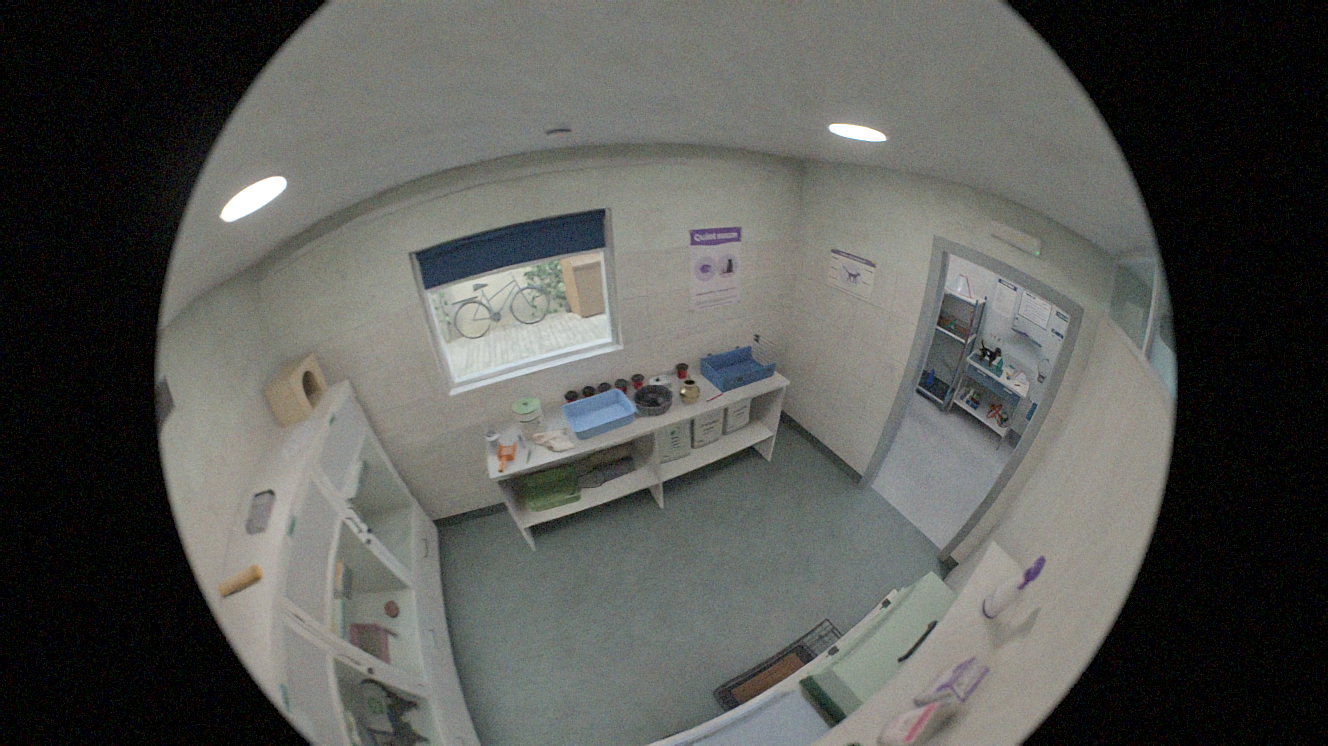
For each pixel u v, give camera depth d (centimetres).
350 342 139.1
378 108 28.5
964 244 128.8
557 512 216.5
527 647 153.1
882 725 26.4
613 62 43.6
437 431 194.1
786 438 319.2
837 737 27.8
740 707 65.9
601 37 31.7
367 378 154.0
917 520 214.7
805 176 221.8
